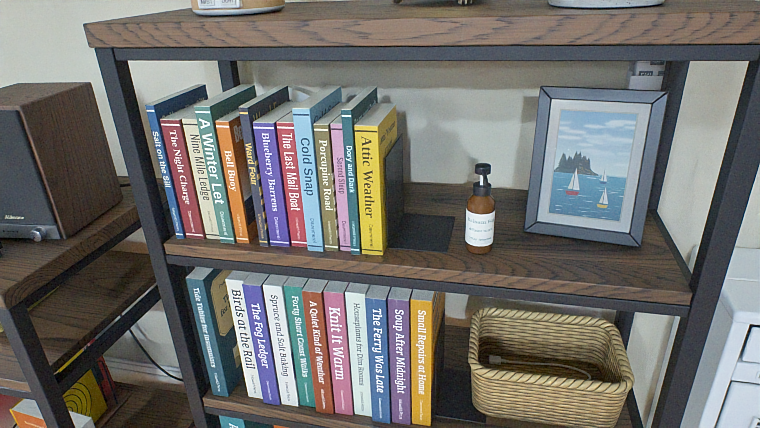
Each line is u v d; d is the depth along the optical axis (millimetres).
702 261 568
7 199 769
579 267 642
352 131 616
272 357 808
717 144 812
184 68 974
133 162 686
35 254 768
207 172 690
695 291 581
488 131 889
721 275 564
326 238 696
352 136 618
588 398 749
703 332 599
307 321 756
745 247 871
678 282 605
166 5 928
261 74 942
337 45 551
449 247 700
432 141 921
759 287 759
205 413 888
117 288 988
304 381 824
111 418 1216
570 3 534
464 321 1074
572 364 898
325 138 632
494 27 506
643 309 607
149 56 616
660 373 1002
